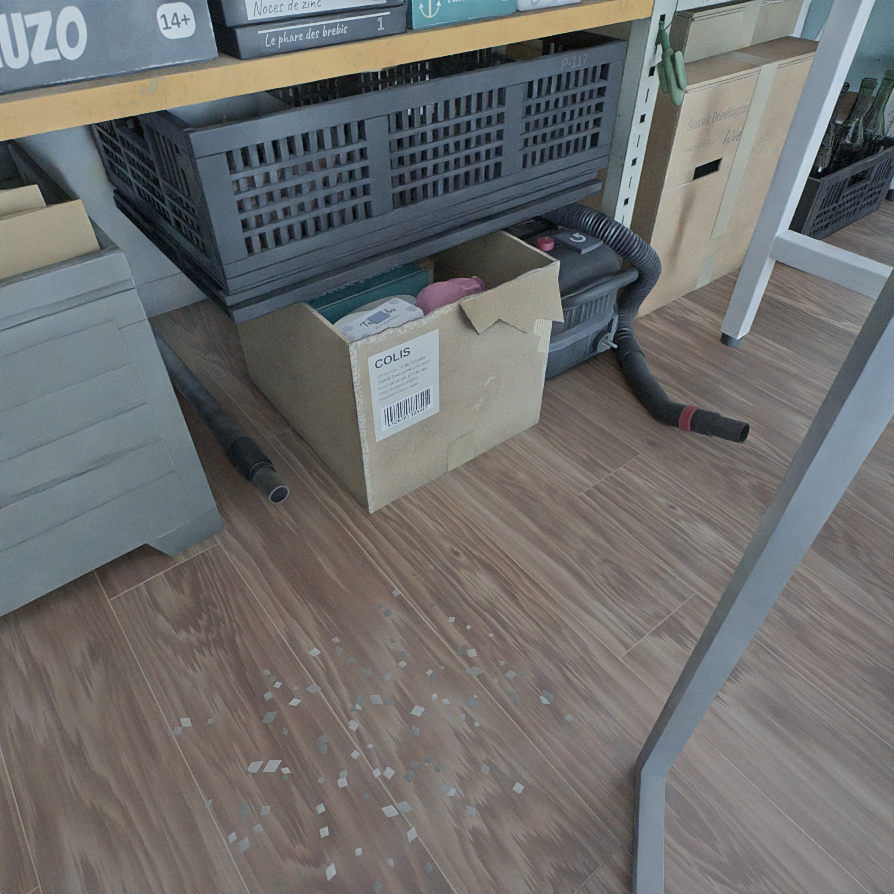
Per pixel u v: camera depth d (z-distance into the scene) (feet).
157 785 2.095
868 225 5.142
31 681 2.352
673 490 3.048
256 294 2.371
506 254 3.005
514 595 2.624
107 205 3.642
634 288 3.794
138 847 1.967
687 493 3.034
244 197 2.101
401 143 2.387
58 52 1.681
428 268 3.362
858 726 2.240
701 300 4.301
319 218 2.338
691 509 2.962
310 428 3.124
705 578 2.686
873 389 0.978
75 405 2.115
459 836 1.990
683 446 3.269
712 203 3.931
